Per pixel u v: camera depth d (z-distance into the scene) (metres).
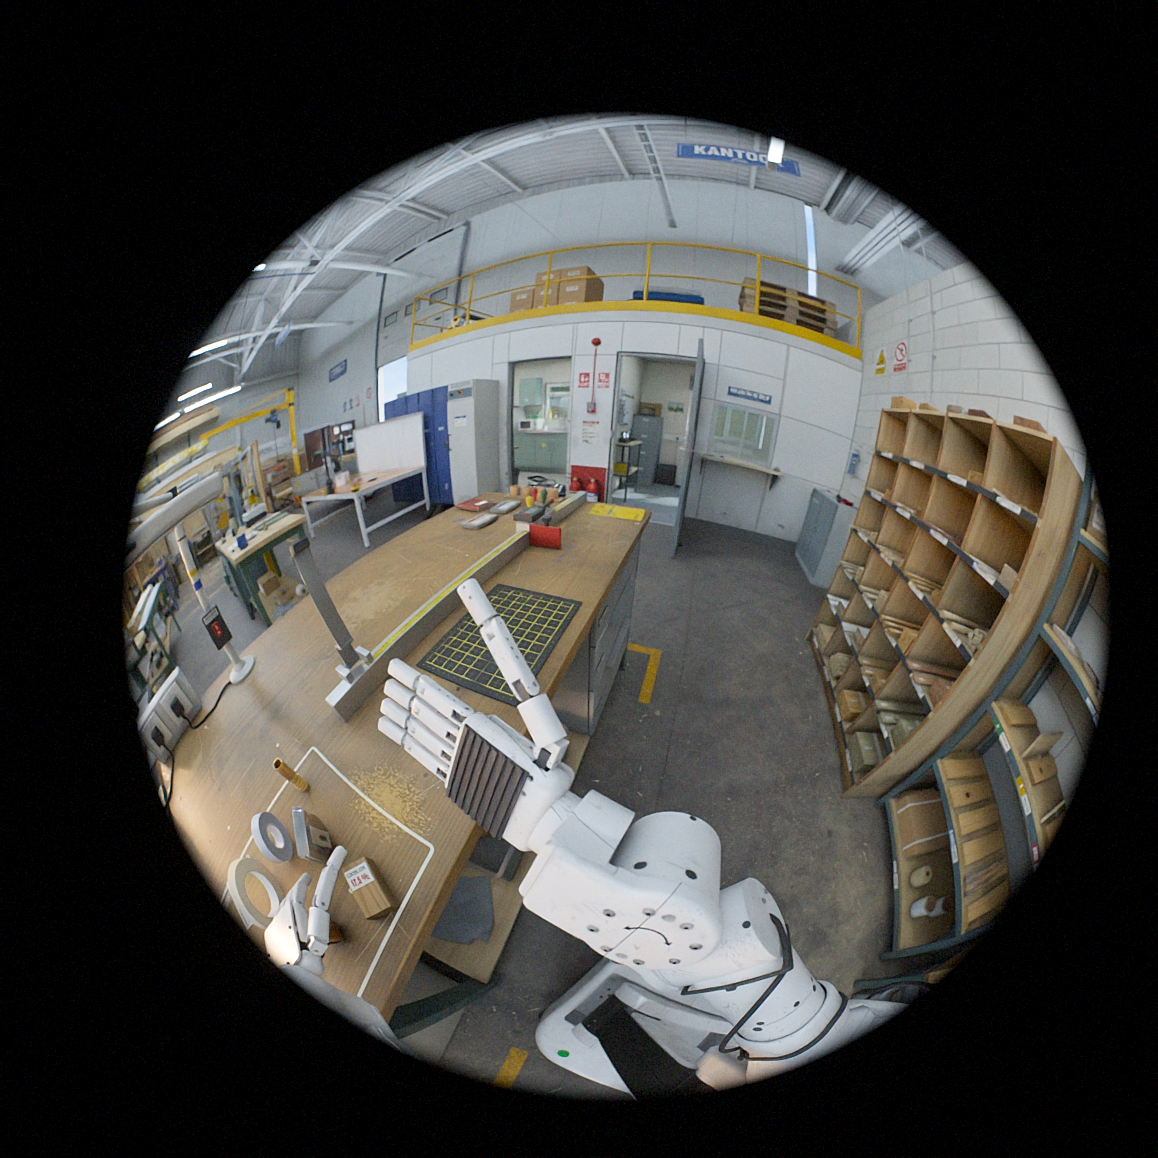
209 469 1.908
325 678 0.410
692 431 2.262
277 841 0.137
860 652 1.307
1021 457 0.295
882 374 1.642
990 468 0.416
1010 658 0.435
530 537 0.896
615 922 0.102
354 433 3.319
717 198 1.850
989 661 0.485
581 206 2.466
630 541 0.984
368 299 3.931
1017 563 0.486
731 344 2.368
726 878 0.824
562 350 2.815
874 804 0.976
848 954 0.383
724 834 0.987
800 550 3.231
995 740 0.539
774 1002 0.057
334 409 6.454
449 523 1.054
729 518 3.517
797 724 1.452
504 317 2.627
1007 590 0.388
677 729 1.436
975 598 0.663
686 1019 0.200
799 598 2.581
